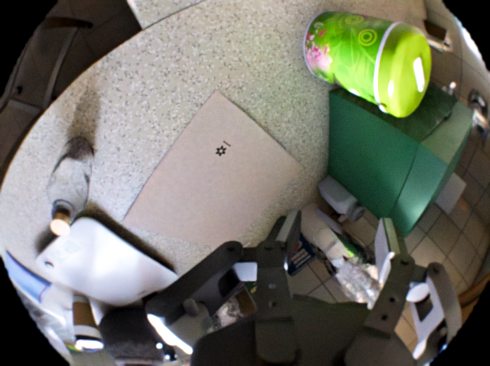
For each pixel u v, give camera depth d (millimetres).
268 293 71
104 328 282
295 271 442
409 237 491
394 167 229
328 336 55
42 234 181
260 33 188
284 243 109
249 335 60
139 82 165
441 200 399
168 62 168
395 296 57
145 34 141
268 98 242
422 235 475
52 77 496
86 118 156
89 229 202
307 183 383
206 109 213
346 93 265
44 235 184
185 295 77
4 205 120
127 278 283
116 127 178
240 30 178
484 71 163
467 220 415
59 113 136
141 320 336
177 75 179
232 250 104
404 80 139
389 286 62
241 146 262
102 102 157
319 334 56
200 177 260
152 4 126
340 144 316
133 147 199
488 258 243
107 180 203
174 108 198
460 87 310
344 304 67
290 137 296
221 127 234
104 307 332
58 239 183
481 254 309
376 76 151
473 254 336
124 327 297
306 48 215
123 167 205
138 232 266
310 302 71
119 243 237
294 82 244
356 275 303
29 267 181
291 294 520
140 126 191
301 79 245
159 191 243
